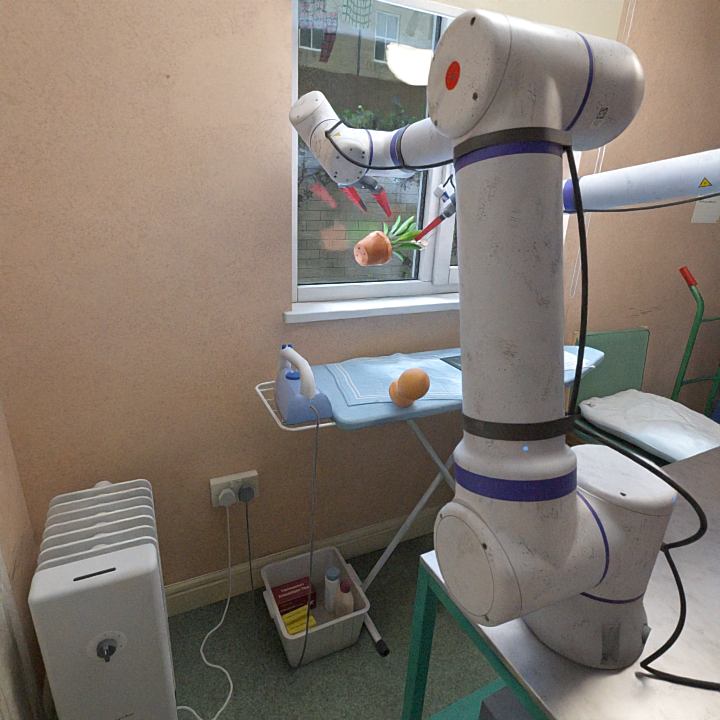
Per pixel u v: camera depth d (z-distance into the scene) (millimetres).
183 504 1458
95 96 1033
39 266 1091
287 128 1228
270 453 1536
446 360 1516
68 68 998
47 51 974
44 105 1000
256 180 1237
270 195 1266
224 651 1451
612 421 1835
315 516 1709
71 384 1205
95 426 1265
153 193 1143
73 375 1200
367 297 1611
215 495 1458
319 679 1382
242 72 1141
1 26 932
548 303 553
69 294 1136
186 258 1225
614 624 687
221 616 1567
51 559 984
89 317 1172
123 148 1087
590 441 1886
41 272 1097
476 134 546
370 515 1830
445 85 565
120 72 1038
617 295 2045
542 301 550
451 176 1396
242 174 1218
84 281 1141
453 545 631
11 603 974
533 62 514
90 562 968
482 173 548
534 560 565
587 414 1928
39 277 1098
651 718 629
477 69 511
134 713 1073
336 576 1557
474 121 537
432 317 1642
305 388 1082
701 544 957
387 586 1718
